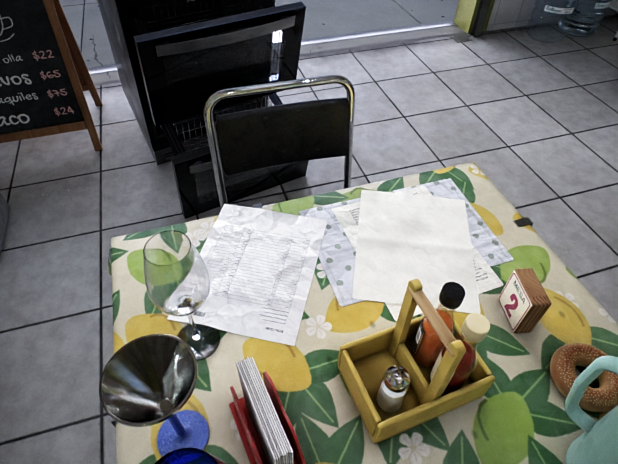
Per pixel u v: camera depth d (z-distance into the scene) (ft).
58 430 4.352
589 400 2.031
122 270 2.634
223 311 2.447
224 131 3.588
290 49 5.568
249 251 2.738
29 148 7.402
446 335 1.693
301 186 6.818
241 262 2.677
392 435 1.997
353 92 3.777
